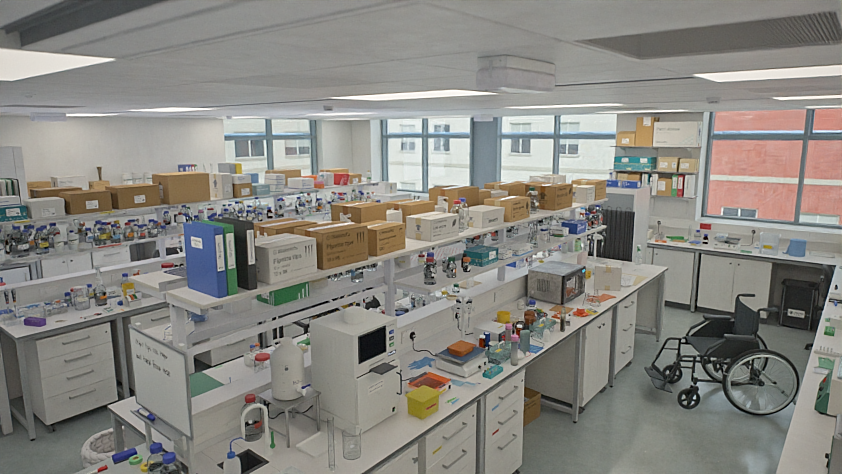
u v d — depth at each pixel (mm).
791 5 1058
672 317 7277
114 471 2571
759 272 6905
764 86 3109
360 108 5846
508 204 4315
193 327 2811
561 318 4280
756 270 6923
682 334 6673
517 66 1772
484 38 1414
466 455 3341
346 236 2969
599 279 5411
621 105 5449
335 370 2866
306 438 2837
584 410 4883
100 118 8229
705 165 8061
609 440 4410
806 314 6729
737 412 4832
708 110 7143
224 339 2815
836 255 6829
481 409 3398
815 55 1794
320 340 2913
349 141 12179
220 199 5970
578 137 9246
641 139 8000
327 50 1628
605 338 5037
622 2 1025
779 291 7377
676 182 7762
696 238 7610
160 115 7793
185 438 2662
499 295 4854
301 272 2764
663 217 8212
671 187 7816
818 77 2539
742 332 4957
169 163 9109
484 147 10538
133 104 4665
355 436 2852
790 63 2010
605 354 5082
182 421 2430
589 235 6624
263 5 1030
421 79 2546
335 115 8340
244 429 2597
